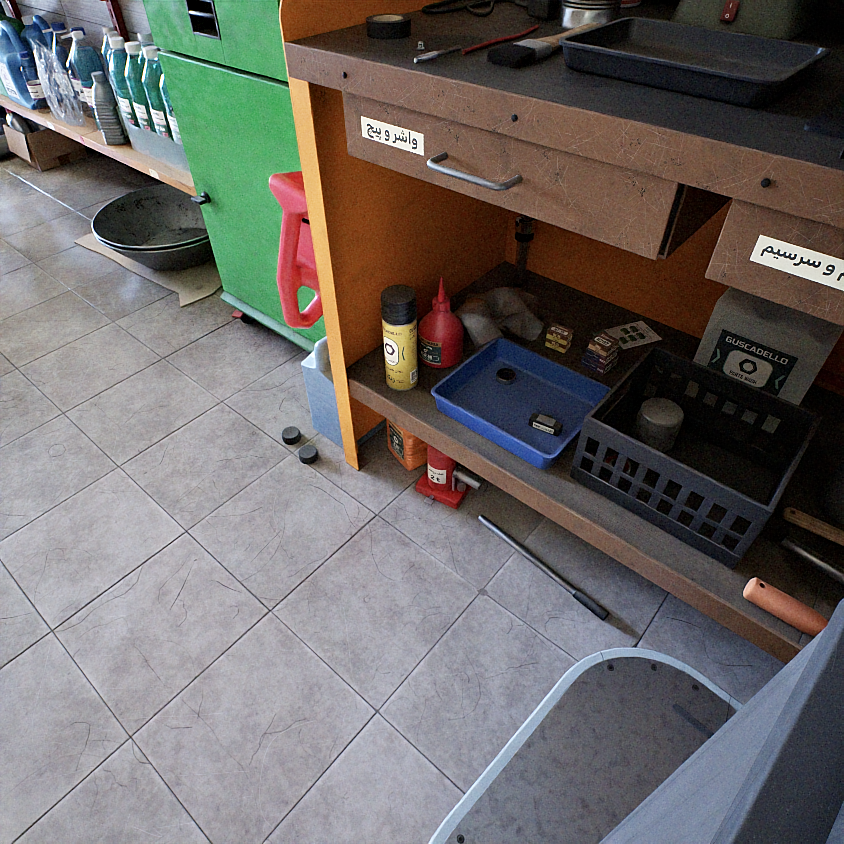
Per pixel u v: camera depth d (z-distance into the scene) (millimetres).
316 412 1392
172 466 1385
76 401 1549
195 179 1475
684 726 727
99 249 2123
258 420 1493
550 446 1049
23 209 2383
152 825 874
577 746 712
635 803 668
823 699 160
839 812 140
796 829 138
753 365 1007
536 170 654
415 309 1052
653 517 913
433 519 1271
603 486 950
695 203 623
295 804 894
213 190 1447
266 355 1682
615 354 1189
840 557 885
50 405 1539
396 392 1161
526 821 657
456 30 822
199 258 1976
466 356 1240
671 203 576
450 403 1063
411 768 928
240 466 1384
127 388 1585
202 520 1273
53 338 1750
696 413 1035
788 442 950
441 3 945
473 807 667
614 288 1353
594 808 665
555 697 754
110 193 2482
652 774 689
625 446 871
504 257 1516
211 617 1113
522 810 665
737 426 1086
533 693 1009
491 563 1192
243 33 1073
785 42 649
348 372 1205
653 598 1133
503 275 1469
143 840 861
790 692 188
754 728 203
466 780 915
